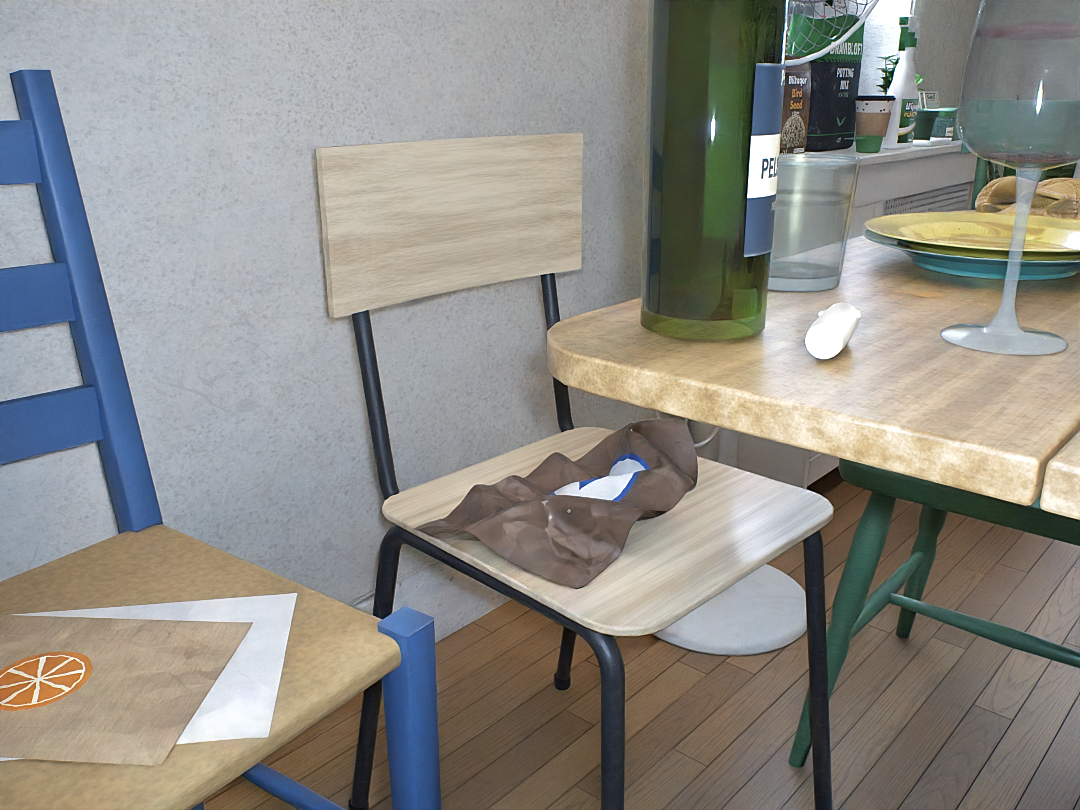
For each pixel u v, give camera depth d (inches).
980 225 32.16
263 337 47.60
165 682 28.27
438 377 57.48
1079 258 27.50
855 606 47.69
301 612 32.16
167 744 25.61
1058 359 19.75
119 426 37.07
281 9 44.44
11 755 25.16
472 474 43.44
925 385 18.10
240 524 49.00
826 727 44.28
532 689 57.39
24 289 34.54
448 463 59.81
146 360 43.20
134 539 37.33
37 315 35.06
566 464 42.12
